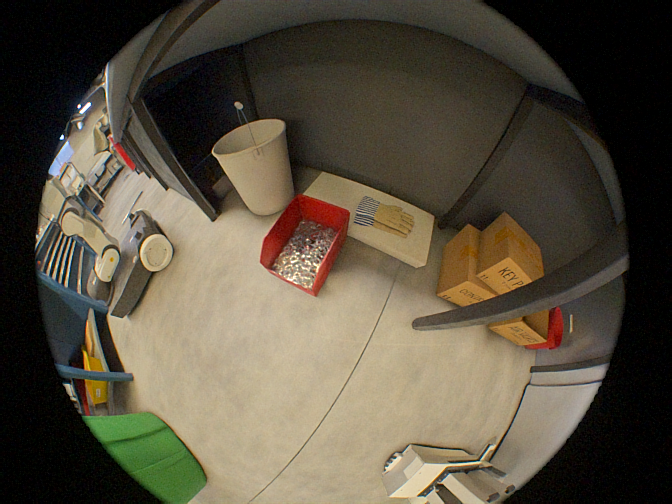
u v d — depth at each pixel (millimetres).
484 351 480
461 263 488
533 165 221
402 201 728
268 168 536
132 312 508
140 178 1191
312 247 678
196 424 327
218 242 700
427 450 282
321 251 645
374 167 666
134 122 229
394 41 176
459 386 430
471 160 395
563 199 173
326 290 615
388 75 297
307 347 529
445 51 135
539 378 267
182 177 466
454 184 518
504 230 330
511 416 259
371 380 478
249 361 497
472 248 463
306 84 419
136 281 486
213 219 740
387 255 674
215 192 755
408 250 621
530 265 272
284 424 396
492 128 253
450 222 667
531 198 304
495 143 284
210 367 468
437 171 520
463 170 447
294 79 406
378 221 660
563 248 260
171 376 413
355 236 683
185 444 239
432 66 204
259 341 531
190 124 787
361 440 368
